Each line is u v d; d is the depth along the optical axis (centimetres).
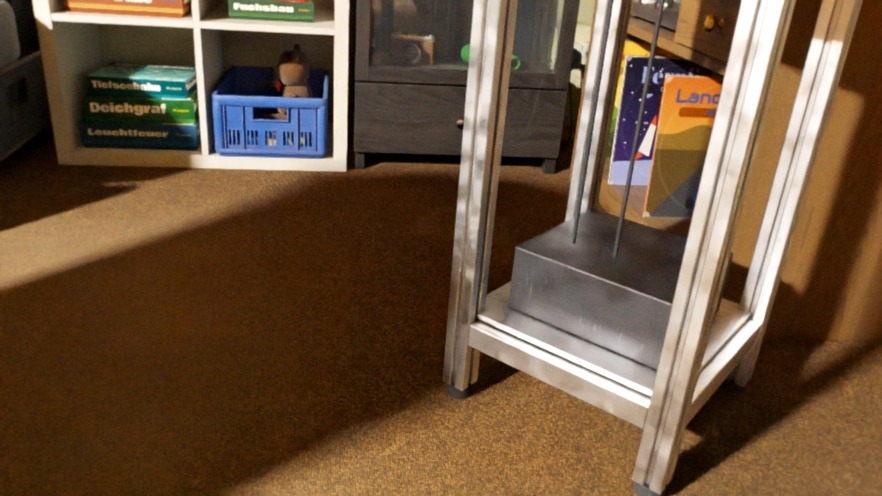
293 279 146.6
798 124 102.4
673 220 165.8
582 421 111.3
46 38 183.5
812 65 99.2
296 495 93.3
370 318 134.8
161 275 144.3
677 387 88.7
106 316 129.1
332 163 206.4
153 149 202.7
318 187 195.0
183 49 226.3
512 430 108.2
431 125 206.1
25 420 102.7
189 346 122.3
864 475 104.5
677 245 111.4
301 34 228.7
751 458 106.1
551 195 201.9
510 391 117.0
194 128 201.2
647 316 96.4
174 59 227.2
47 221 163.5
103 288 138.0
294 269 150.6
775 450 108.2
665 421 91.3
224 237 162.3
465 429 107.6
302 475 96.7
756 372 127.2
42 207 170.4
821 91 99.4
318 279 147.3
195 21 186.4
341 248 161.3
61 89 189.2
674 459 95.0
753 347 116.0
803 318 136.2
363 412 109.6
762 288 112.3
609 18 77.0
